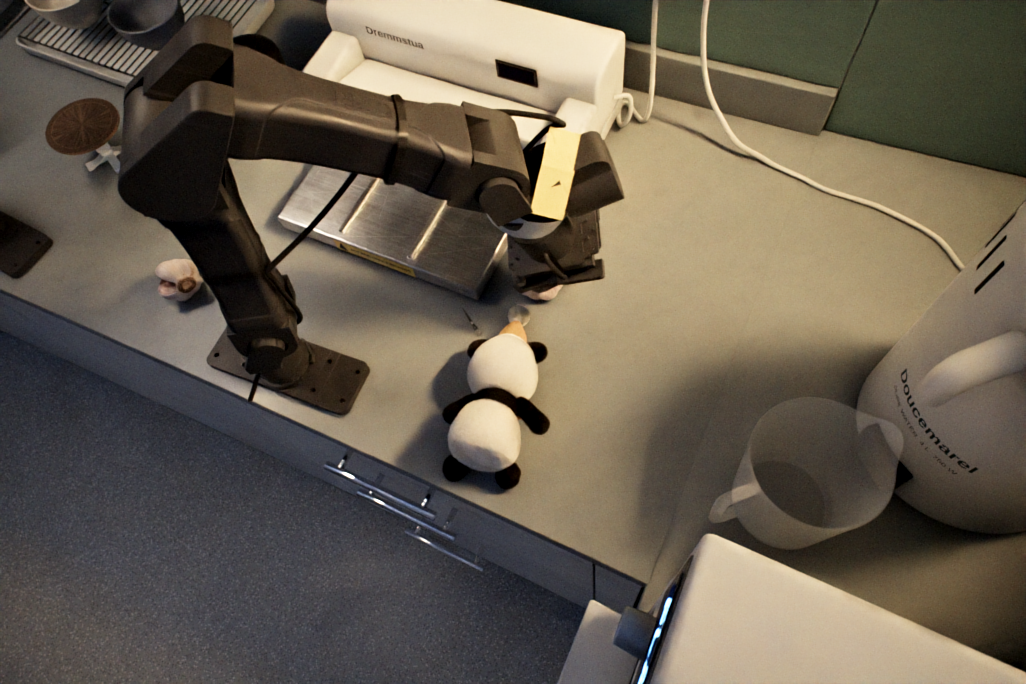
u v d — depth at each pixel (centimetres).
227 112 46.8
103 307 94.7
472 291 86.5
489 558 148.2
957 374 48.8
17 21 121.2
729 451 77.7
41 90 113.7
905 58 82.2
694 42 92.3
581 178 63.0
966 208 87.9
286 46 113.1
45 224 101.8
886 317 82.7
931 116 87.0
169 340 91.4
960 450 60.6
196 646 161.8
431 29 91.9
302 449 127.2
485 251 88.4
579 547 74.9
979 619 68.5
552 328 86.5
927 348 61.0
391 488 118.6
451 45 91.5
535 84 89.8
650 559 73.6
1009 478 58.9
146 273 96.4
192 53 49.4
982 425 56.6
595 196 64.1
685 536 74.3
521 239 68.6
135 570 170.9
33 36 117.7
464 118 58.4
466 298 89.7
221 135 48.2
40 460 186.1
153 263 97.0
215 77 51.4
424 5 93.3
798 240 88.4
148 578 169.7
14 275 97.5
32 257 98.3
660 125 98.6
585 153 62.1
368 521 170.0
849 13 80.5
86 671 162.2
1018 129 83.9
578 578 110.2
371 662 156.4
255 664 158.8
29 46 117.2
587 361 84.1
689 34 91.6
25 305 119.4
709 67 93.0
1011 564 70.3
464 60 92.1
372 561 165.8
